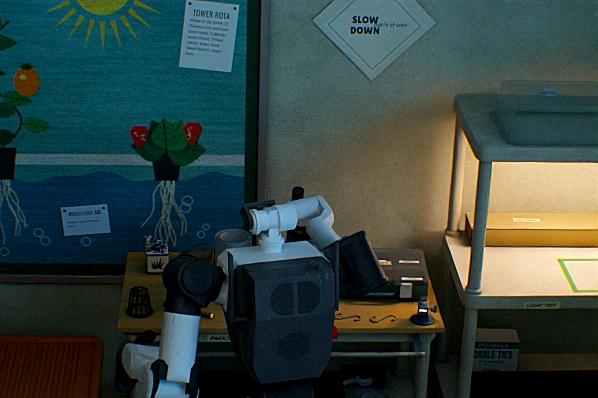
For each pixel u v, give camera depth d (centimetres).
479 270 383.4
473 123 384.3
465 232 424.3
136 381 356.0
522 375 427.2
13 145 412.7
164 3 397.0
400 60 409.7
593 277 398.5
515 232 414.2
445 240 420.5
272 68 408.6
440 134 420.4
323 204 381.6
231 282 317.7
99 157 415.9
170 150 416.2
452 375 433.5
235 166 419.6
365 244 333.9
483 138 373.4
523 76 413.9
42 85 405.3
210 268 317.7
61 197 420.7
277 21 402.7
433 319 389.7
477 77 413.2
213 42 402.6
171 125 412.9
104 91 407.2
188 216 425.7
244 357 326.7
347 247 332.7
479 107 397.1
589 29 408.6
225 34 401.8
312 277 313.8
